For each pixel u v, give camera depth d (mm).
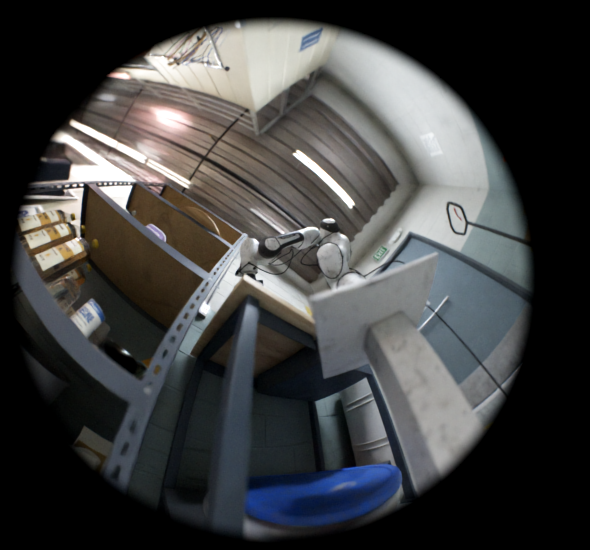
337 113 1451
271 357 591
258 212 2589
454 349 517
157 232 512
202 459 230
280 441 469
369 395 625
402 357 170
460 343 483
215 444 106
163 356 508
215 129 1700
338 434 639
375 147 1709
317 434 522
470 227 578
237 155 2063
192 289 501
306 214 2613
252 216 2692
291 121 1683
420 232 1365
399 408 122
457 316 615
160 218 675
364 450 349
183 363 559
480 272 453
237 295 430
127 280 475
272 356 587
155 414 279
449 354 542
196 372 503
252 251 694
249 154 2023
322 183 2361
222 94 763
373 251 2173
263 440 441
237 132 1768
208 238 762
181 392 440
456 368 413
